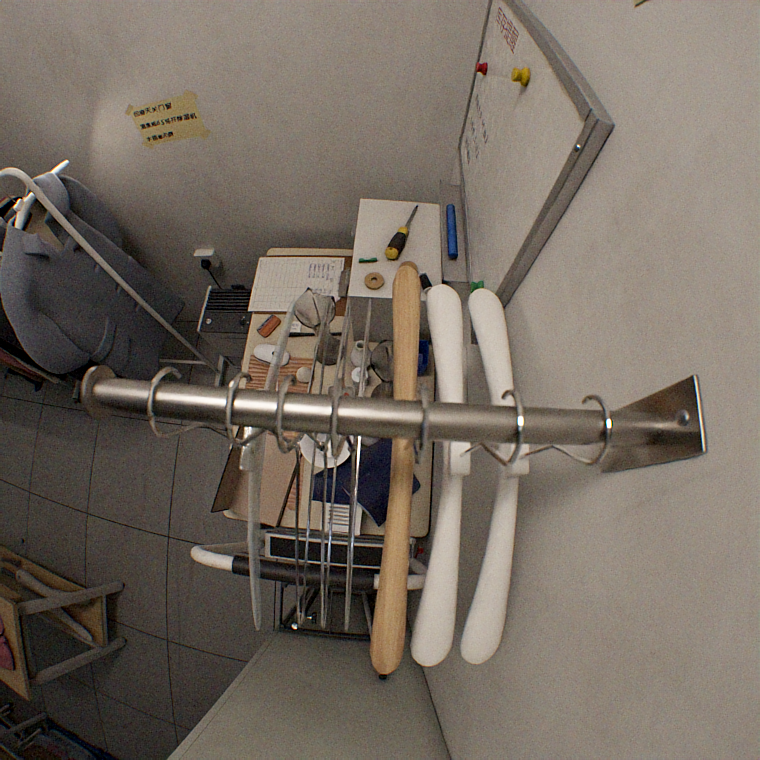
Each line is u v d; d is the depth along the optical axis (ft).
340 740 1.471
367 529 3.132
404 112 2.459
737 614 0.279
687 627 0.369
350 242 4.198
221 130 2.583
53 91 1.673
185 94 2.149
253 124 2.559
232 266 4.718
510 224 1.384
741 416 0.365
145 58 1.720
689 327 0.492
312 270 3.897
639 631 0.484
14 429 5.635
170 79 1.976
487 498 1.632
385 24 1.709
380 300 2.864
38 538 4.979
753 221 0.316
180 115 2.350
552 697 0.692
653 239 0.577
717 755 0.165
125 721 3.916
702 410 0.449
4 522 4.968
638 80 0.499
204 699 4.342
